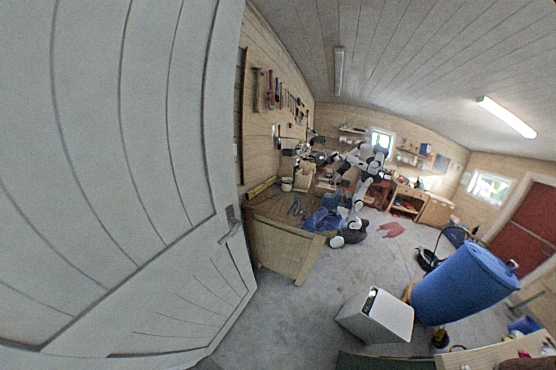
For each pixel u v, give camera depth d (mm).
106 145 54
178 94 144
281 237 718
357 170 2415
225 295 445
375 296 412
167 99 128
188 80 146
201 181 283
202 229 295
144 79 67
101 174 55
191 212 265
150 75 72
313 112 2303
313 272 1070
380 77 631
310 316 619
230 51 179
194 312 240
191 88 163
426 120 825
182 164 217
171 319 142
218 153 304
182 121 183
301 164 1100
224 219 385
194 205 272
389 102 1059
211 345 269
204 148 260
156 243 165
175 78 118
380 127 1743
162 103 123
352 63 618
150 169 146
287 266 837
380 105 1318
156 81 88
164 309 136
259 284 942
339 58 574
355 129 1923
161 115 133
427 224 1289
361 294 539
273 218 664
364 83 901
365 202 2292
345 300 699
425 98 451
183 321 180
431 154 1151
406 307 229
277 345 392
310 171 1020
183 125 189
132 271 94
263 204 744
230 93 262
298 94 1228
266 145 823
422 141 1224
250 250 1014
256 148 723
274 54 557
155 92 99
